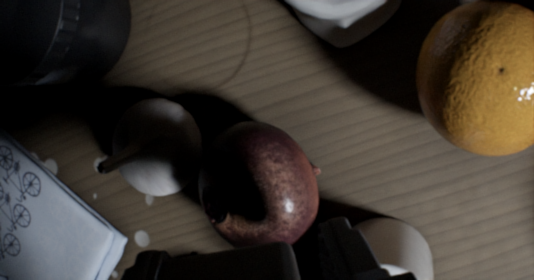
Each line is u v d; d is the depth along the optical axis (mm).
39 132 338
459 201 270
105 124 322
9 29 245
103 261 321
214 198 239
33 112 338
